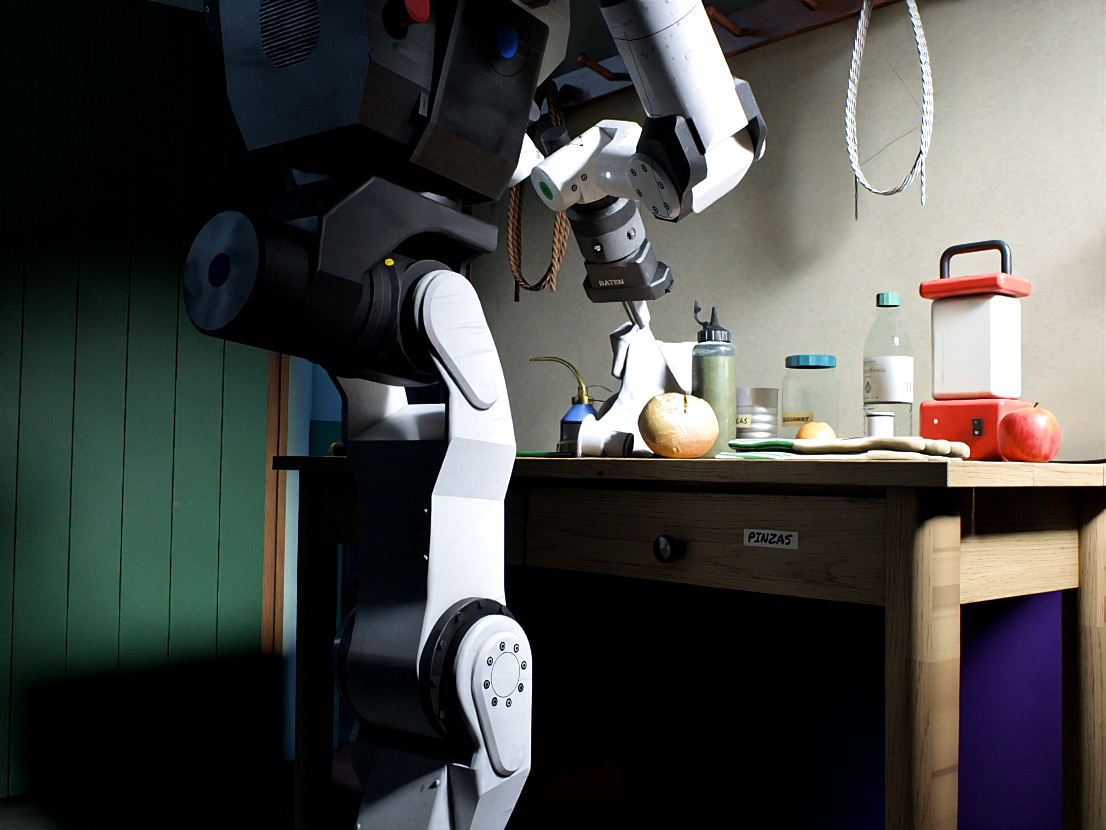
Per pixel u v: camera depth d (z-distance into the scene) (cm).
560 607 216.7
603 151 132.4
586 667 210.6
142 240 289.1
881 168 167.9
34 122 275.6
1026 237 150.6
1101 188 143.4
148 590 287.3
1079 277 145.1
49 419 275.6
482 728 108.4
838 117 173.9
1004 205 153.1
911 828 105.7
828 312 173.9
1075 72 146.4
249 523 302.2
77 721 276.9
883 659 164.0
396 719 111.4
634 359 155.1
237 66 107.7
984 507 117.9
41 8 277.1
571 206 144.3
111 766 280.9
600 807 169.4
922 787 105.1
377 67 98.0
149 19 291.5
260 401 304.9
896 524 108.3
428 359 106.4
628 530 136.0
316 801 190.2
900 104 165.8
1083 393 144.1
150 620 287.3
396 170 108.7
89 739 278.3
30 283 274.1
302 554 193.0
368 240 101.3
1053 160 148.2
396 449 112.2
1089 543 131.5
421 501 109.9
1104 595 130.0
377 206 102.2
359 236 100.4
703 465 122.3
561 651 215.9
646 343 156.1
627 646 202.9
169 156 293.4
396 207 104.1
